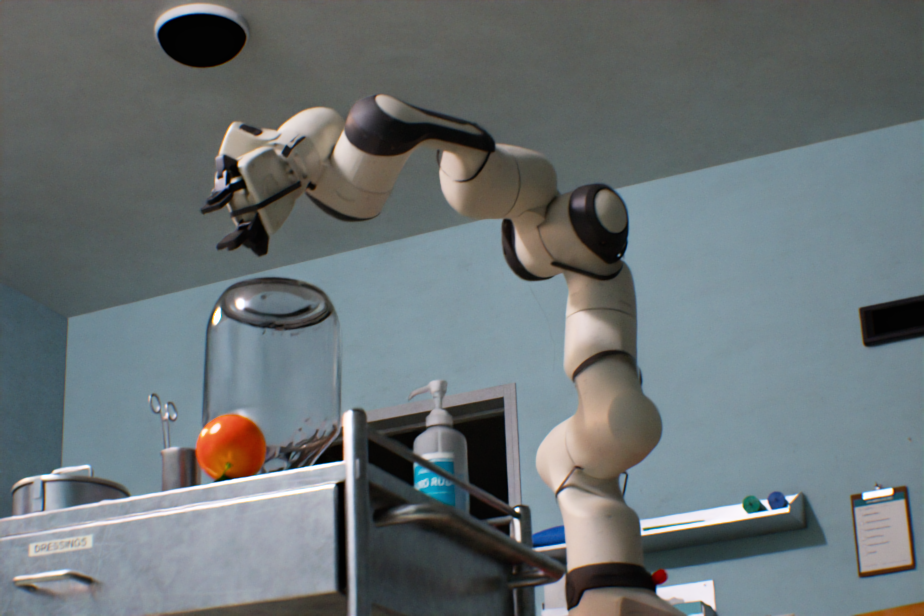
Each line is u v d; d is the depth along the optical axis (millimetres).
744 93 4810
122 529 1809
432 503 1725
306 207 5421
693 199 5235
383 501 1787
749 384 4955
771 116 4943
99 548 1814
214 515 1761
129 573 1786
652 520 4948
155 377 5943
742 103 4865
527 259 2578
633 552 2392
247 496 1759
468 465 8115
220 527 1753
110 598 1786
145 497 1816
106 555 1807
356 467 1711
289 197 2220
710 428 4965
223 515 1756
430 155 5115
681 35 4503
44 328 6073
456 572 1921
